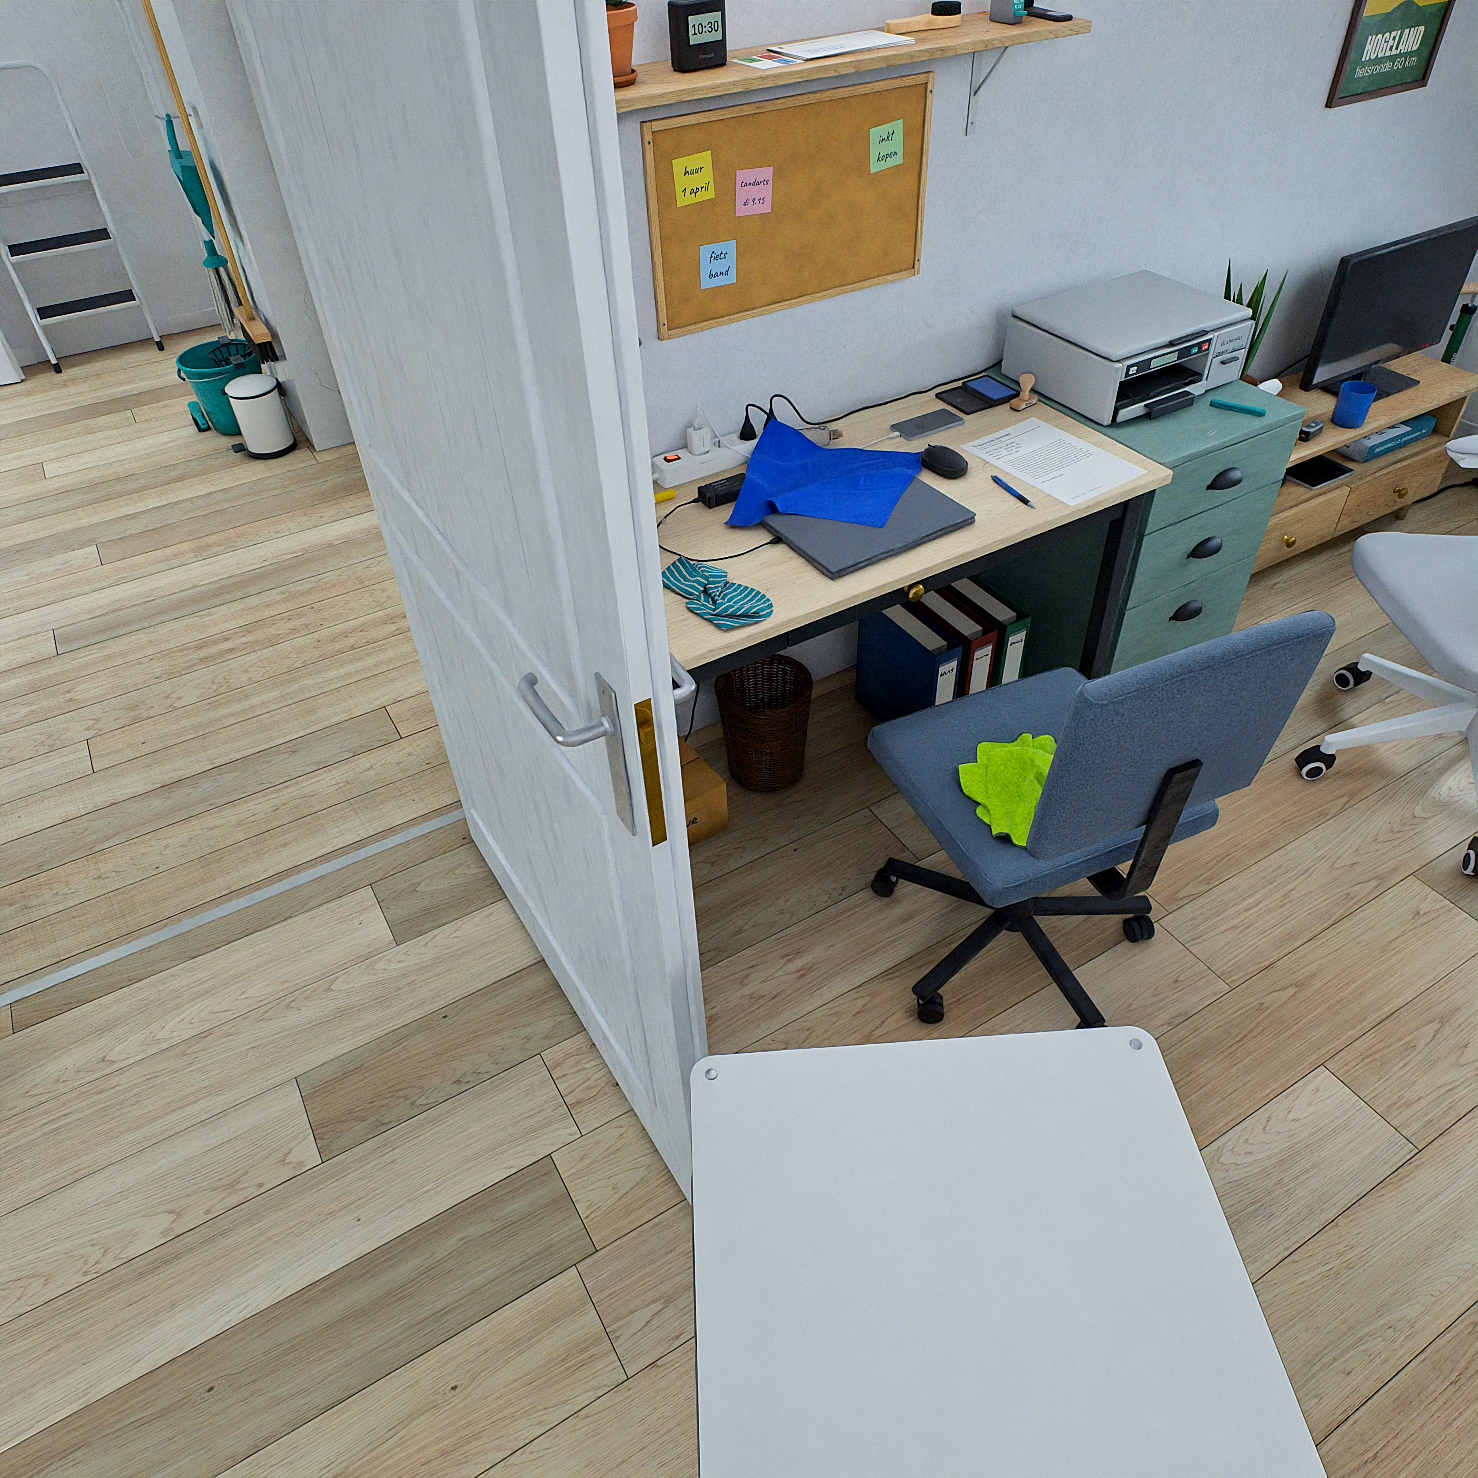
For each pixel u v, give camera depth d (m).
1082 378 2.198
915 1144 0.936
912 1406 0.787
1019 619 2.487
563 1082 1.964
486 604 1.347
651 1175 1.829
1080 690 1.340
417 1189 1.825
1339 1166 1.804
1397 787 2.450
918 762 1.864
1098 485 2.032
